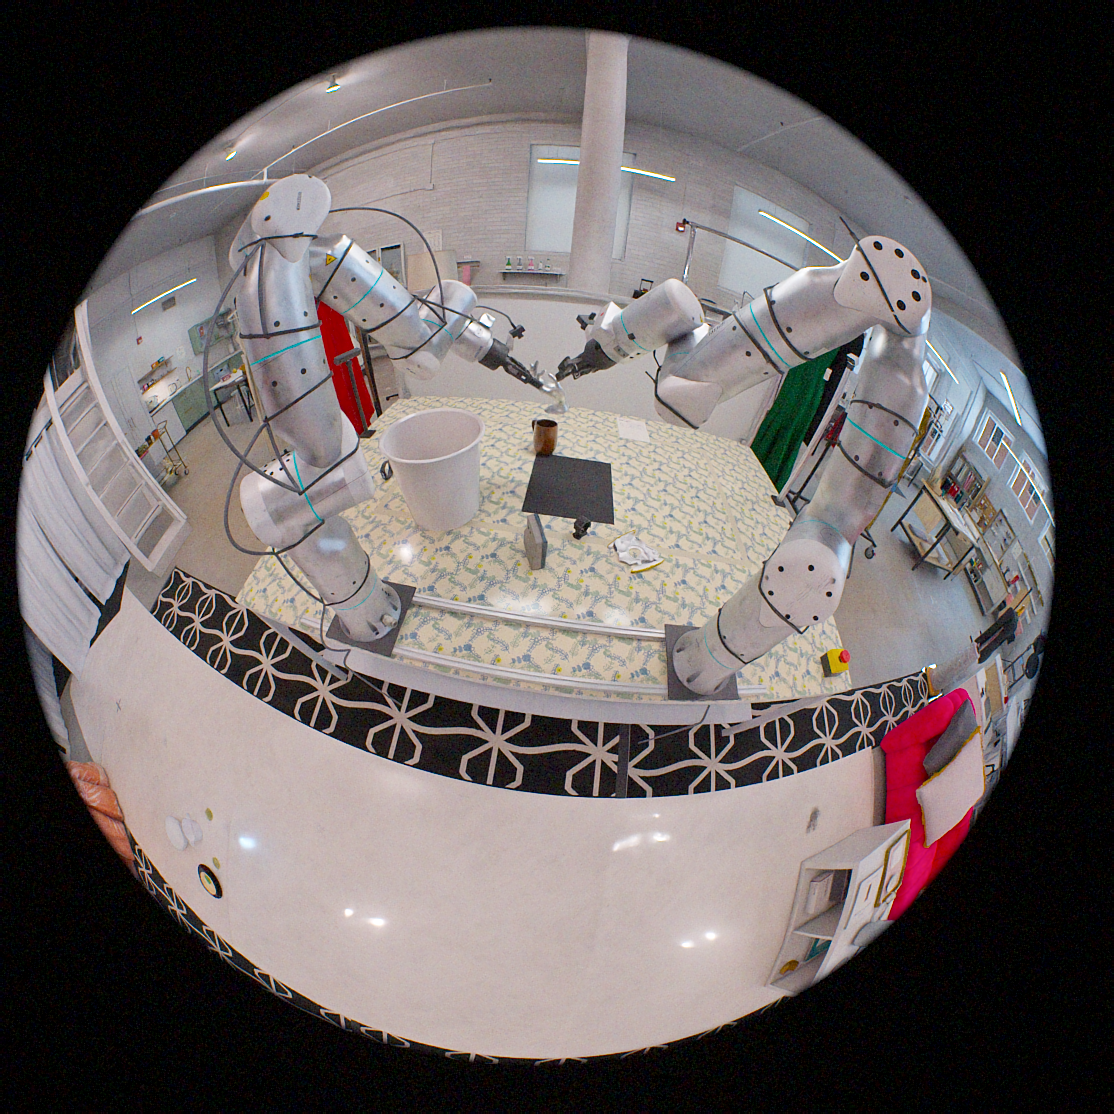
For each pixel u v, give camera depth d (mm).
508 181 2222
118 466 1124
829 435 1711
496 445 1167
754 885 588
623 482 1058
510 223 2762
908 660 1233
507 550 836
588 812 962
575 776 1065
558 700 1083
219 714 954
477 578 773
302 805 809
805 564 291
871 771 793
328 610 677
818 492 330
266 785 811
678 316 373
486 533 871
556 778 1058
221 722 931
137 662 883
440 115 1062
